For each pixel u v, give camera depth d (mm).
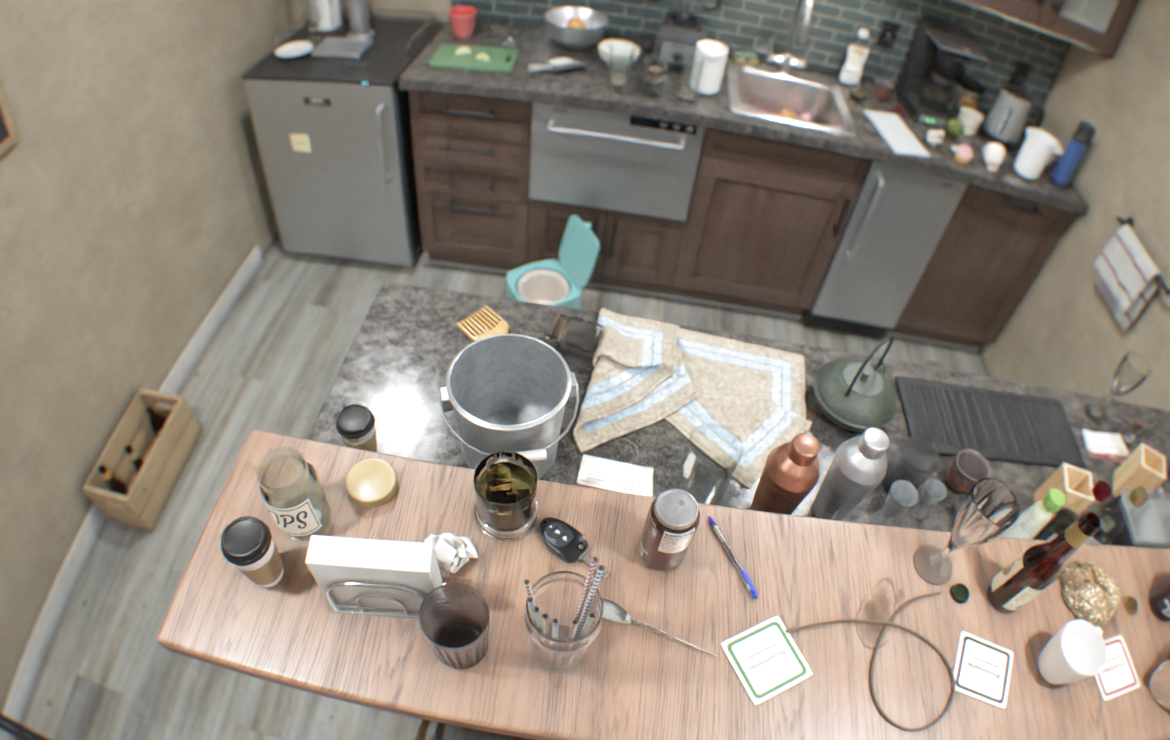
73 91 1450
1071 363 2181
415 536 885
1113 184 1990
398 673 759
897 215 2334
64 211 1534
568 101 2133
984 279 2526
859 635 850
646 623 829
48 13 1253
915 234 2383
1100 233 2062
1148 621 879
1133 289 1790
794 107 2509
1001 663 828
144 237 1940
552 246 2673
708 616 854
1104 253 1949
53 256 1522
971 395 1391
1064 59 2287
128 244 1862
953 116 2343
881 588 901
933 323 2725
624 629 832
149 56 1741
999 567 937
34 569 1531
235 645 746
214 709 1571
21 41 1190
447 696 749
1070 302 2223
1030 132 2088
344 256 2736
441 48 2276
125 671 1580
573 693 770
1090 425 1381
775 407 1287
